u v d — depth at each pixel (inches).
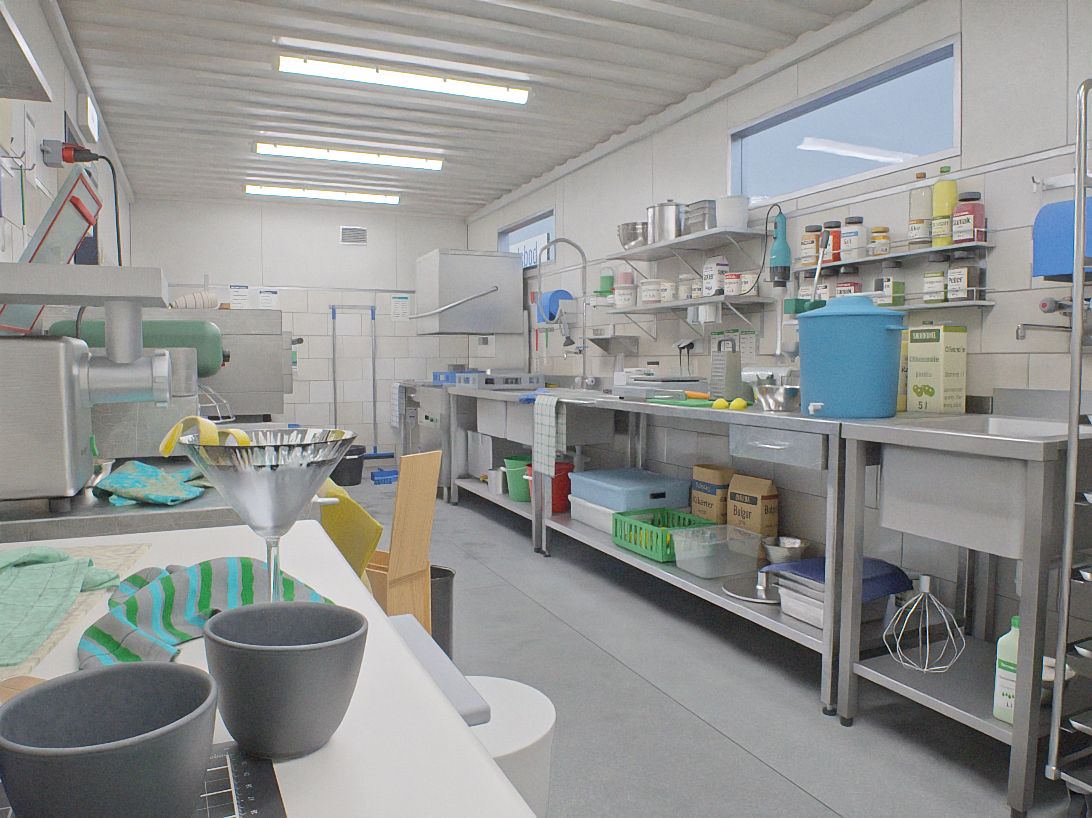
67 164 118.21
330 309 270.56
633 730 87.81
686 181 159.89
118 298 46.61
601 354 196.14
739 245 144.90
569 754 82.42
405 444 281.35
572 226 208.99
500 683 58.91
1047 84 90.08
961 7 100.27
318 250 267.65
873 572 100.94
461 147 197.80
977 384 100.54
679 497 149.62
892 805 71.72
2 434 43.60
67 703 13.77
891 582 96.78
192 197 249.75
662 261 169.16
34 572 27.39
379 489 253.89
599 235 195.20
